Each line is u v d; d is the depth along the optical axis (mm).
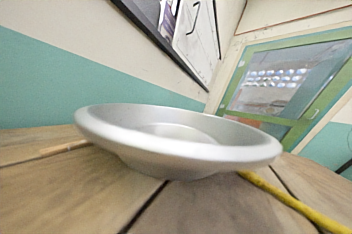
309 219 88
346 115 677
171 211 72
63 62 173
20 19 129
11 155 98
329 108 718
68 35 166
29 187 72
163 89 435
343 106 681
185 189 93
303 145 822
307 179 146
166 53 363
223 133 230
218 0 509
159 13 307
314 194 116
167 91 466
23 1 126
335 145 722
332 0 651
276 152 60
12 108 151
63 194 71
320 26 692
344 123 686
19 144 117
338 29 654
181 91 582
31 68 150
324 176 163
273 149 63
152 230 60
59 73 175
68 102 200
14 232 50
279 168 165
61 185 77
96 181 86
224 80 1126
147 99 379
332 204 105
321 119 747
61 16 153
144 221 64
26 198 65
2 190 68
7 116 150
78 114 69
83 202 68
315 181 144
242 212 80
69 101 200
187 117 351
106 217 62
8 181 74
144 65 308
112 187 83
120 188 83
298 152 845
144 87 343
